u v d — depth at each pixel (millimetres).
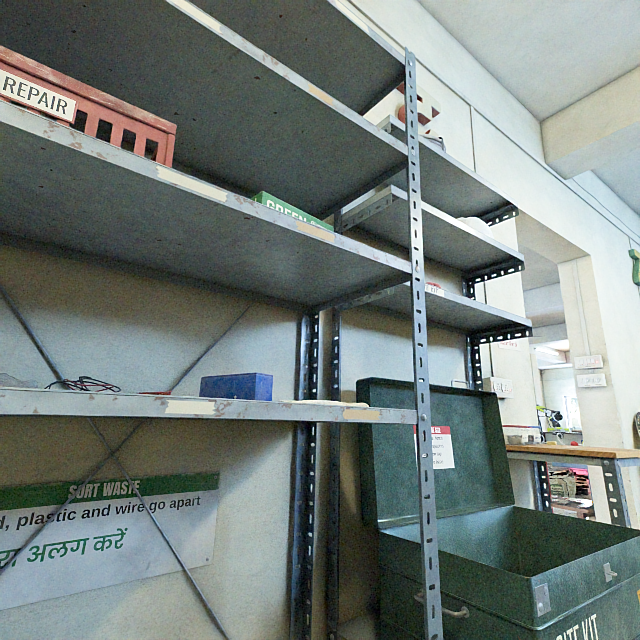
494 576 816
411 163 1019
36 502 775
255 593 1000
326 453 1210
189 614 903
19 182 640
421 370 856
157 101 875
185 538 921
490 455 1574
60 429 822
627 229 3767
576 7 2136
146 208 704
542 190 2687
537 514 1414
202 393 708
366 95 1184
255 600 997
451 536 1243
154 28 718
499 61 2433
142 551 865
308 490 1120
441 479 1362
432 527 783
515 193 2418
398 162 1052
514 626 774
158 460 921
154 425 930
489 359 1882
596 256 3097
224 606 951
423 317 896
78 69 806
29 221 764
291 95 848
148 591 863
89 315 892
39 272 852
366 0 1815
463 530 1283
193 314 1038
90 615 798
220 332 1074
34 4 688
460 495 1401
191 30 719
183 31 721
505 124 2516
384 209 1336
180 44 745
